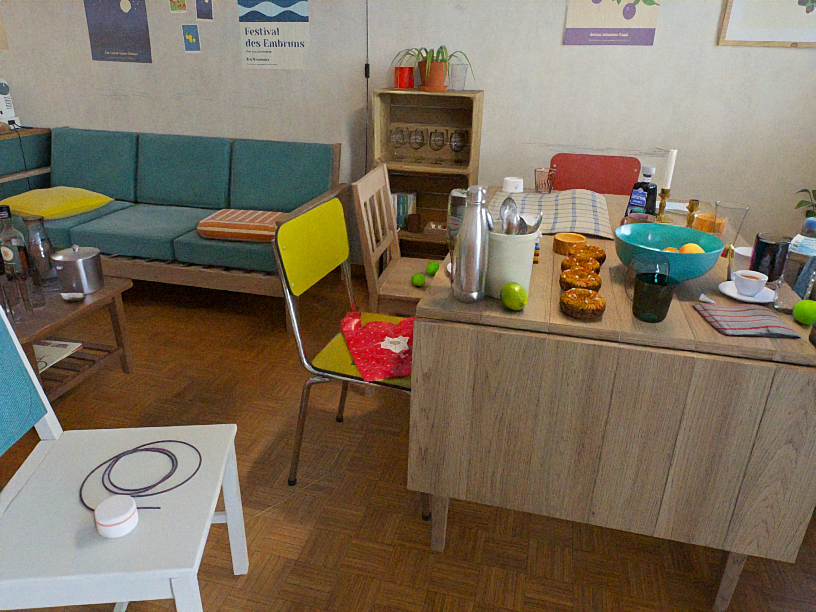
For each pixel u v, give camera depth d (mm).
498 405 1273
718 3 2563
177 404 2218
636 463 1241
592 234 1786
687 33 2634
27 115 3659
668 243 1523
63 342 2342
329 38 3028
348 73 3073
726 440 1174
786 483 1175
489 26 2822
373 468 1904
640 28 2668
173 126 3441
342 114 3165
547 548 1613
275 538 1625
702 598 1475
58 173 3473
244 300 3137
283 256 1508
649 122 2812
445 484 1384
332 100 3149
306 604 1434
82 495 1133
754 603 1465
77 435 1306
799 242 1207
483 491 1364
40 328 1897
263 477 1853
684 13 2608
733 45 2594
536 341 1199
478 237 1217
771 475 1177
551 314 1239
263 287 2735
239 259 2742
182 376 2406
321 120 3207
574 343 1180
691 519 1256
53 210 2941
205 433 1323
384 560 1563
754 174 2787
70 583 965
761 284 1308
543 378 1224
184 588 995
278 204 3169
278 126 3281
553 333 1239
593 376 1195
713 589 1448
